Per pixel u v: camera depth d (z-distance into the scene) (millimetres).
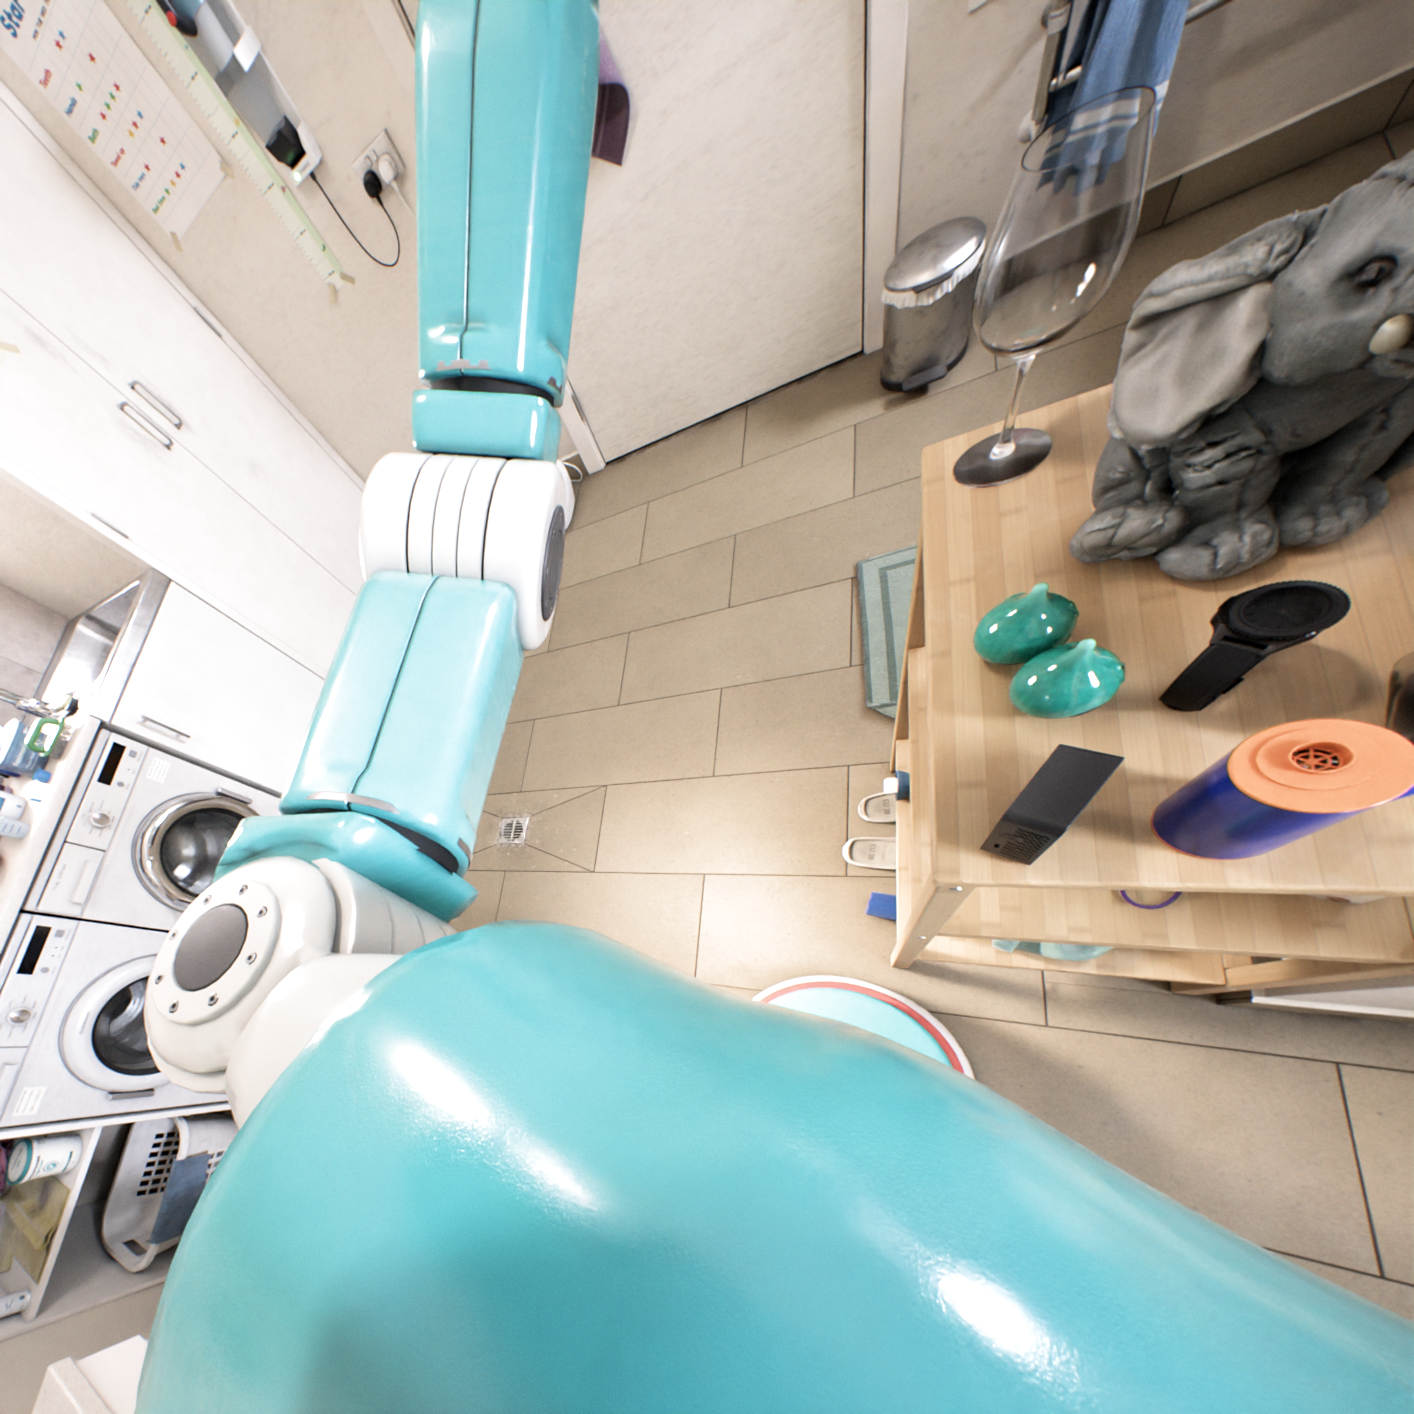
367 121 1265
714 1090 67
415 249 1479
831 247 1362
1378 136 1081
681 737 1478
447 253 191
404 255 1495
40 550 1571
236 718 1784
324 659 2077
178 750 1635
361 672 195
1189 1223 64
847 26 1058
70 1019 1422
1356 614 351
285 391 1910
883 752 1199
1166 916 568
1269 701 359
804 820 1241
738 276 1441
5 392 1297
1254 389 318
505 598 205
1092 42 977
